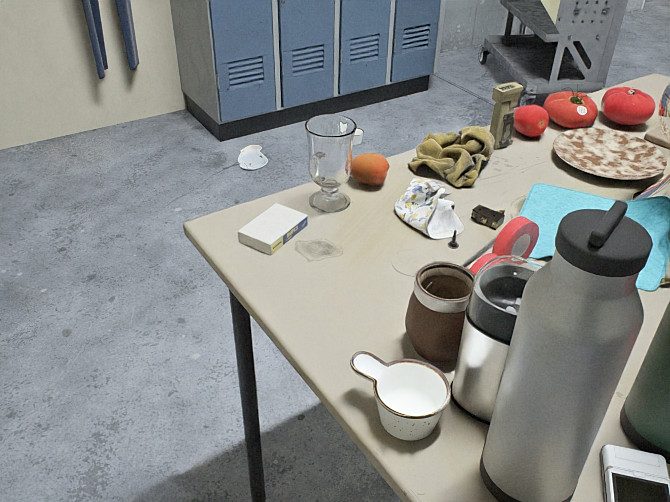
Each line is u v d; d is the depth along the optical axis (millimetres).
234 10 2493
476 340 647
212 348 1803
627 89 1301
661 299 871
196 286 2021
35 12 2534
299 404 1648
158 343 1815
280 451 1531
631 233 458
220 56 2561
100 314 1908
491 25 3916
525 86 3049
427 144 1159
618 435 687
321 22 2731
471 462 656
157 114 3034
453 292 780
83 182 2523
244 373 1161
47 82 2693
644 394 646
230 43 2555
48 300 1954
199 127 2939
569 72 3251
